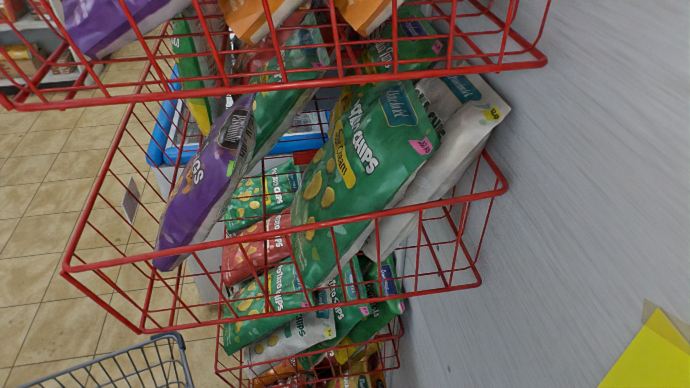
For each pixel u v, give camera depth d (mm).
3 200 2481
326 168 494
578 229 342
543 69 364
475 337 584
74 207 2428
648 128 265
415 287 494
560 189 359
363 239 460
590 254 331
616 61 284
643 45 261
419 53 569
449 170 449
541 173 384
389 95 452
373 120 438
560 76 343
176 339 877
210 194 428
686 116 238
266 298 463
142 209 2408
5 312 1912
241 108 477
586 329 346
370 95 486
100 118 3154
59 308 1924
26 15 3299
